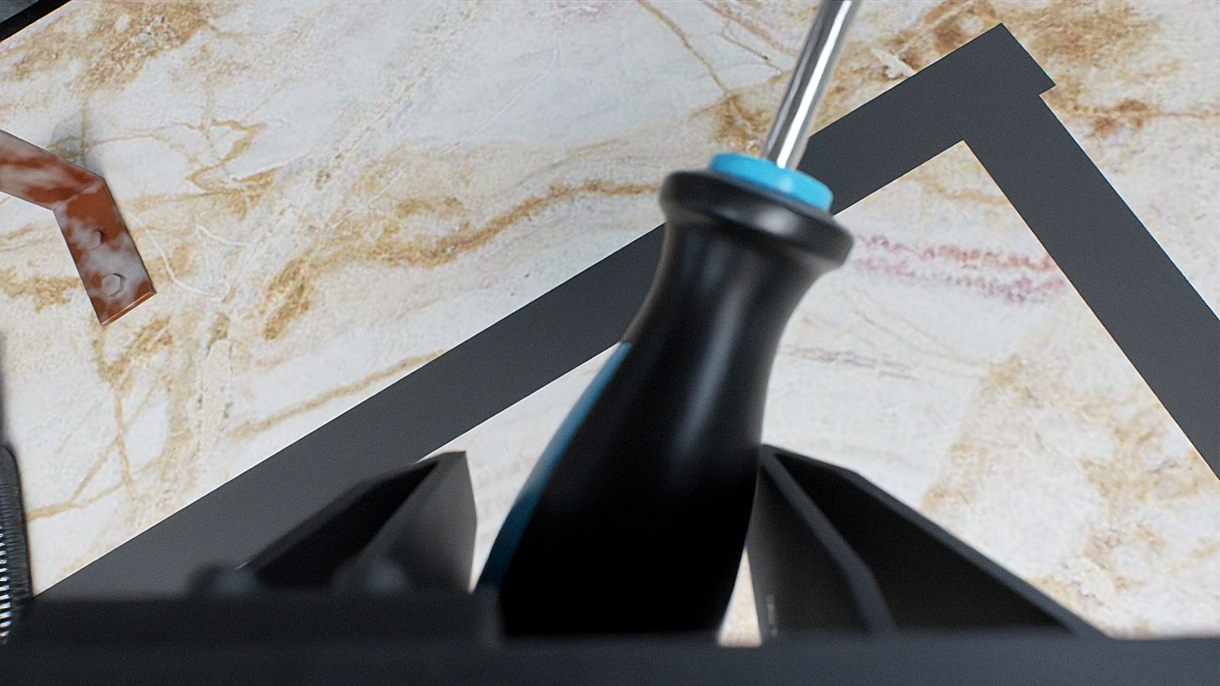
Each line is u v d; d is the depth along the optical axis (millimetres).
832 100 297
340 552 78
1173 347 256
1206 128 270
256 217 330
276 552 71
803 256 71
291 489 299
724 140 301
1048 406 259
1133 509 247
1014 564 250
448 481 83
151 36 362
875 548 77
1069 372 260
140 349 325
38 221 349
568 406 287
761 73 304
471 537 95
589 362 290
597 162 308
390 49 337
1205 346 254
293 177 331
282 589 72
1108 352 259
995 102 285
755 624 259
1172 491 247
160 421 315
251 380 312
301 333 313
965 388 265
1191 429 249
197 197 337
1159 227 266
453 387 297
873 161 288
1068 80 283
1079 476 252
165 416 315
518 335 297
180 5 364
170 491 307
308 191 328
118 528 308
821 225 69
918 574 73
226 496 303
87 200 342
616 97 313
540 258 303
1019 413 260
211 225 333
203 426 311
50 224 348
